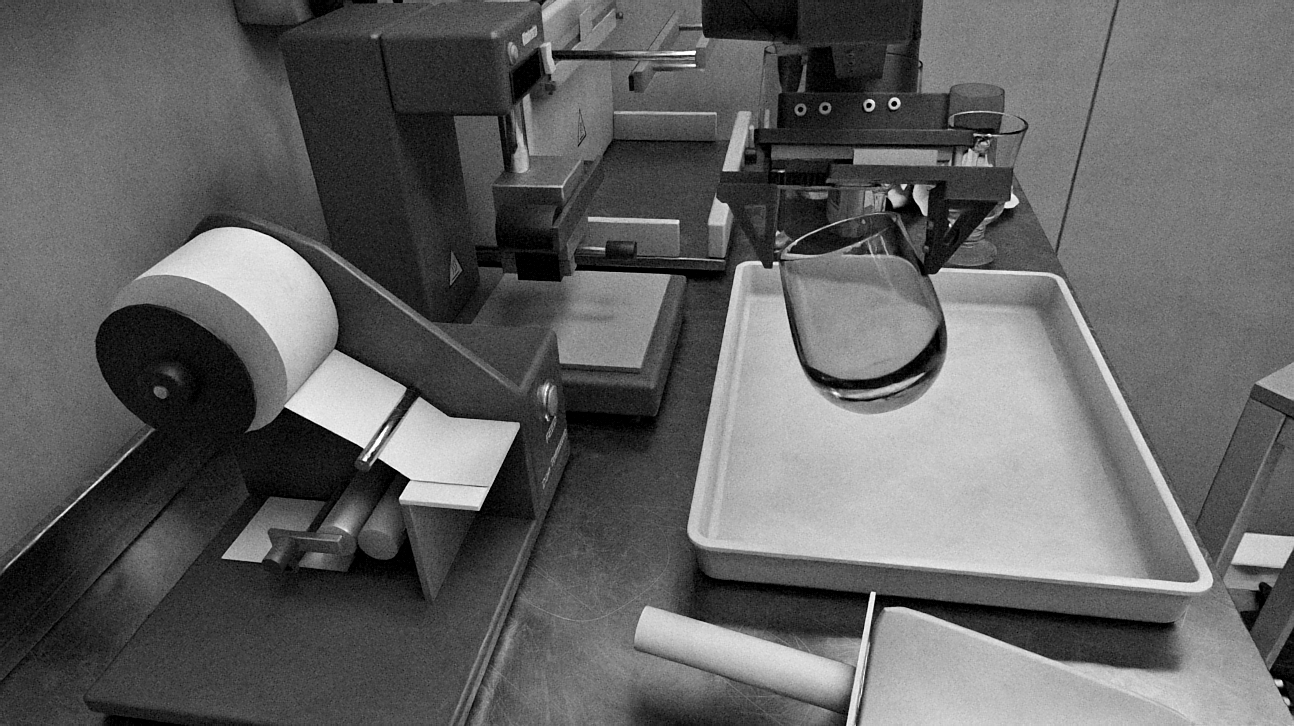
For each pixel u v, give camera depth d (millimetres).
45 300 619
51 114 614
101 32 653
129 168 688
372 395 525
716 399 669
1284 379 722
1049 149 1298
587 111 1103
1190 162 1274
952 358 772
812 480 641
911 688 475
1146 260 1365
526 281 840
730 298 807
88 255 654
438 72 620
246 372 451
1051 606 524
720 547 536
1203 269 1357
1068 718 455
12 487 601
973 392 727
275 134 876
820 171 475
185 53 743
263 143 858
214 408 468
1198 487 1578
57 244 626
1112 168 1297
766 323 838
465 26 619
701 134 1244
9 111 581
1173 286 1380
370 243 710
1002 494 619
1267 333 1396
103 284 670
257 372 478
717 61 1311
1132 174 1297
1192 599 506
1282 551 1592
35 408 616
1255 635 1096
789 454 668
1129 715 449
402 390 541
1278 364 1422
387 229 700
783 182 477
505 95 625
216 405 467
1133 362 1465
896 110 423
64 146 627
